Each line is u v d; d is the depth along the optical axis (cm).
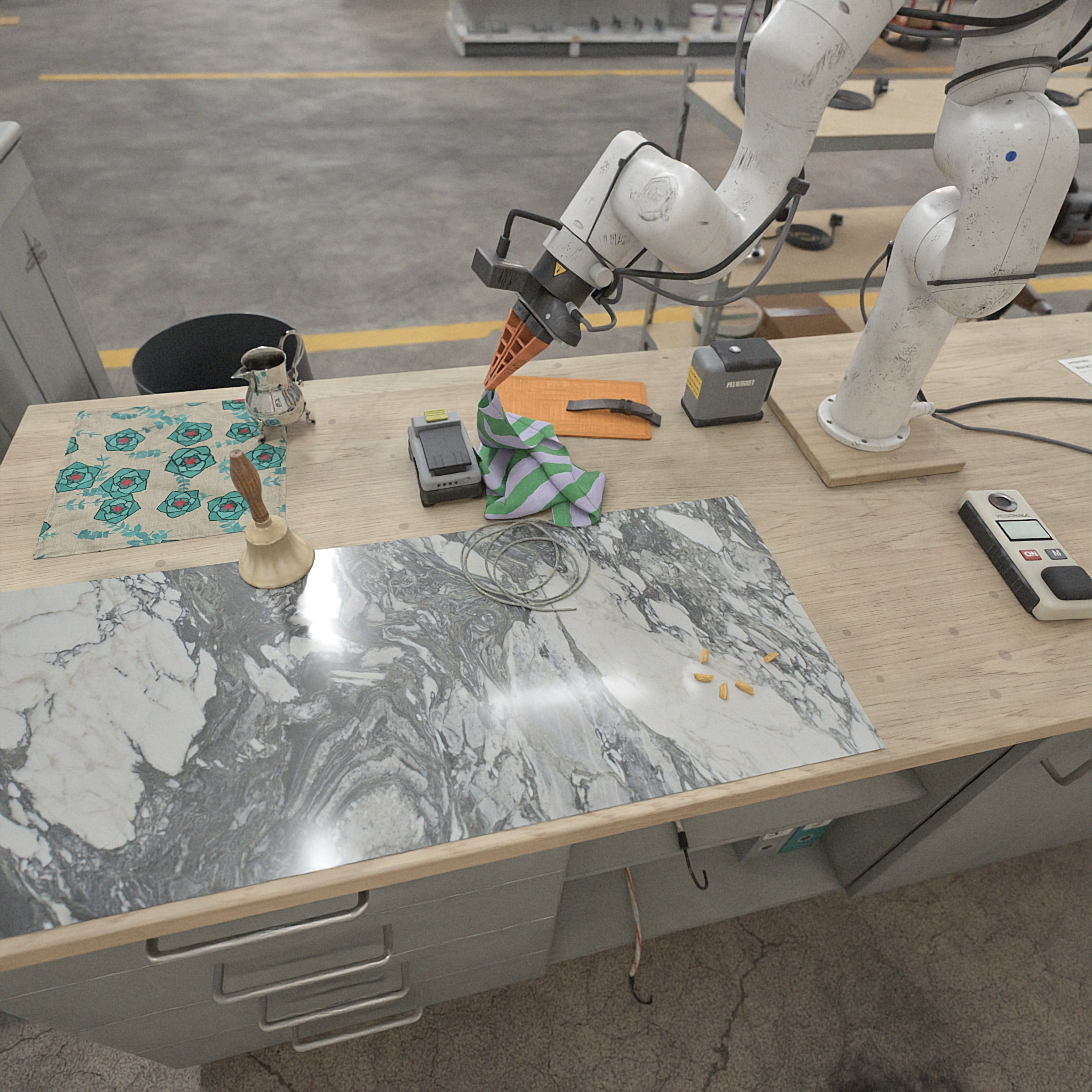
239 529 81.0
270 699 66.0
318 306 291.7
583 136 457.8
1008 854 134.3
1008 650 74.1
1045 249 232.1
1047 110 61.0
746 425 99.5
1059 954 135.2
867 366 88.6
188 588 74.7
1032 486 93.0
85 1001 73.3
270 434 93.1
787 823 99.3
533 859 72.7
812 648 73.0
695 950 132.8
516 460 88.0
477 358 270.1
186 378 175.4
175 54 549.2
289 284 303.5
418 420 86.5
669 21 637.8
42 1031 119.7
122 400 96.8
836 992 129.1
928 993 129.6
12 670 66.9
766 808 100.7
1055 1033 126.2
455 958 95.9
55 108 448.1
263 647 70.0
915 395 90.5
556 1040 122.1
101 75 501.9
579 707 67.0
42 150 397.5
